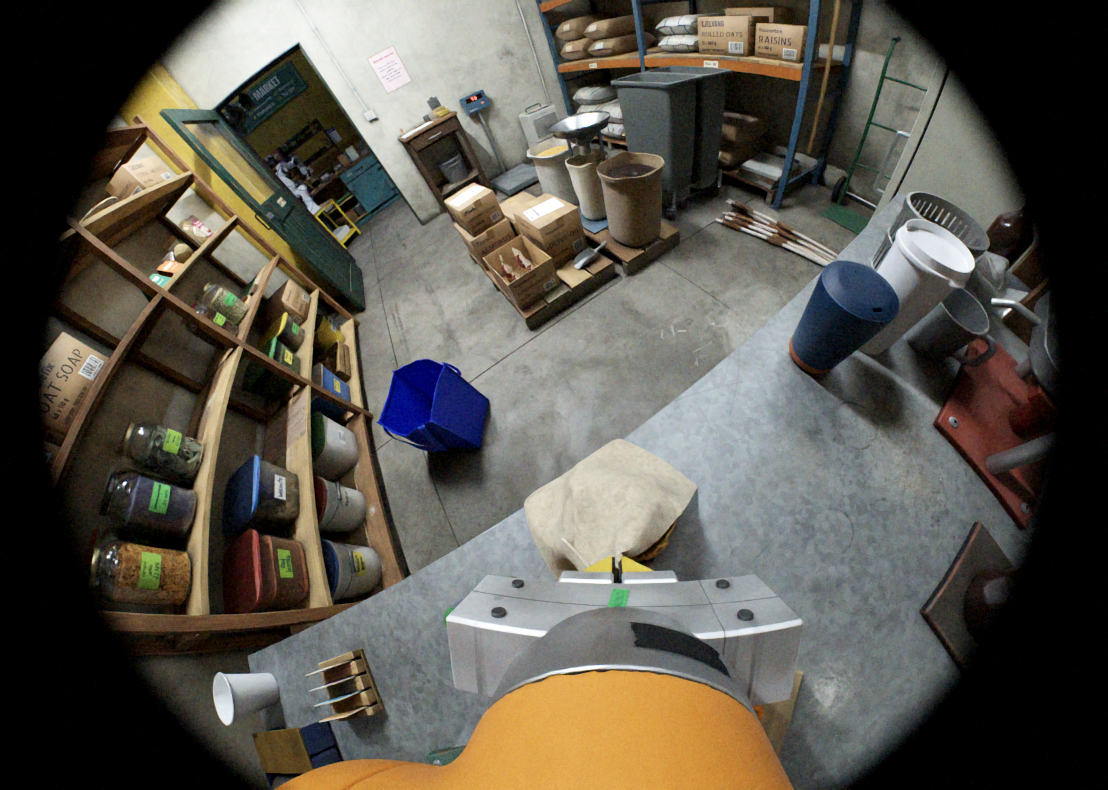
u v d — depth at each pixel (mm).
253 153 1642
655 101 1170
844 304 204
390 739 211
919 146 353
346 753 200
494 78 2088
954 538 153
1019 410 141
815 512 234
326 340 1870
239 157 1309
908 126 788
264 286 1243
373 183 3435
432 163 2449
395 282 2400
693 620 82
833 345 241
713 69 1108
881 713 105
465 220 1532
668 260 1587
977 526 138
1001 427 159
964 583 121
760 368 328
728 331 1263
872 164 1139
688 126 1256
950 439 193
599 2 1710
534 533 292
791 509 245
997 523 129
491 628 87
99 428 418
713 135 1361
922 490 193
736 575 234
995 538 124
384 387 1755
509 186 2539
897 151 942
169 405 733
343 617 312
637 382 1280
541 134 2492
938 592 134
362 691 243
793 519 240
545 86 2329
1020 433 138
